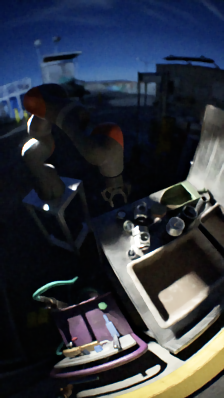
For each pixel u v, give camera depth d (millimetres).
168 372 174
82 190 1251
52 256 1518
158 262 565
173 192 845
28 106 464
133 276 482
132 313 851
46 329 924
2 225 1844
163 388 99
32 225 1842
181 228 570
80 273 1377
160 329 371
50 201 1040
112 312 635
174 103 3181
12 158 3521
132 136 3939
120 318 607
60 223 1064
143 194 2172
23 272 1357
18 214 1995
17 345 593
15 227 1819
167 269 537
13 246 1598
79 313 633
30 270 1382
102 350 335
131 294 493
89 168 2761
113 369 344
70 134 482
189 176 949
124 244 662
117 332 511
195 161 846
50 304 570
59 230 1478
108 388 176
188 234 590
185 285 473
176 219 599
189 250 585
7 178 2771
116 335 454
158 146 2036
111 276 1084
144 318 415
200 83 2138
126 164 2805
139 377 208
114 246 658
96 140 445
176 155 3071
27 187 2465
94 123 5178
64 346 746
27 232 1759
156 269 543
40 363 423
